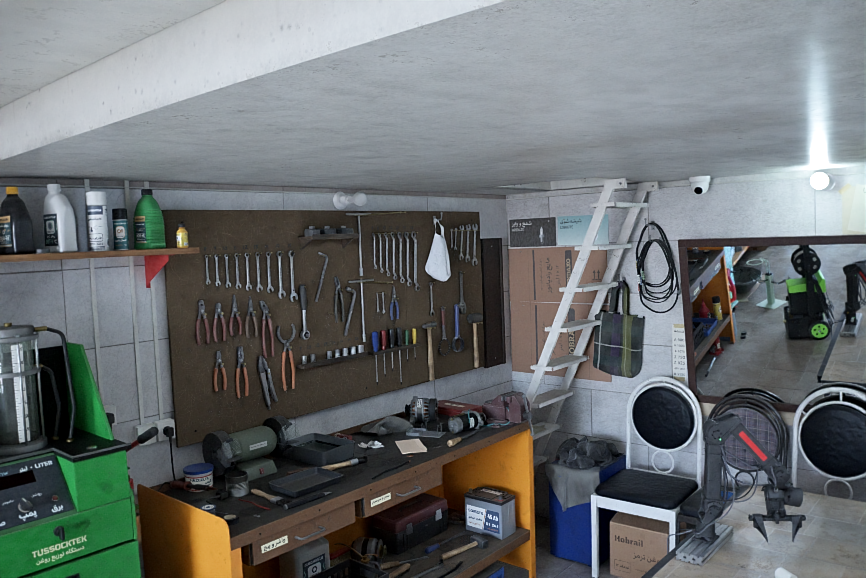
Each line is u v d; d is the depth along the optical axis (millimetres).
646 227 3888
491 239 4342
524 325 4463
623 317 3957
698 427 3650
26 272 2344
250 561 2350
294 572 2966
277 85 1187
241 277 2959
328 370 3331
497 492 3663
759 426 3407
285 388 3118
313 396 3262
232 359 2929
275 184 3072
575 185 4123
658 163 2790
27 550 1932
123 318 2607
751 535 2424
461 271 4070
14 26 1215
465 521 3800
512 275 4495
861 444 3116
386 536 3444
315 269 3265
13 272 2312
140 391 2652
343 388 3404
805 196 3358
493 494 3638
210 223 2844
